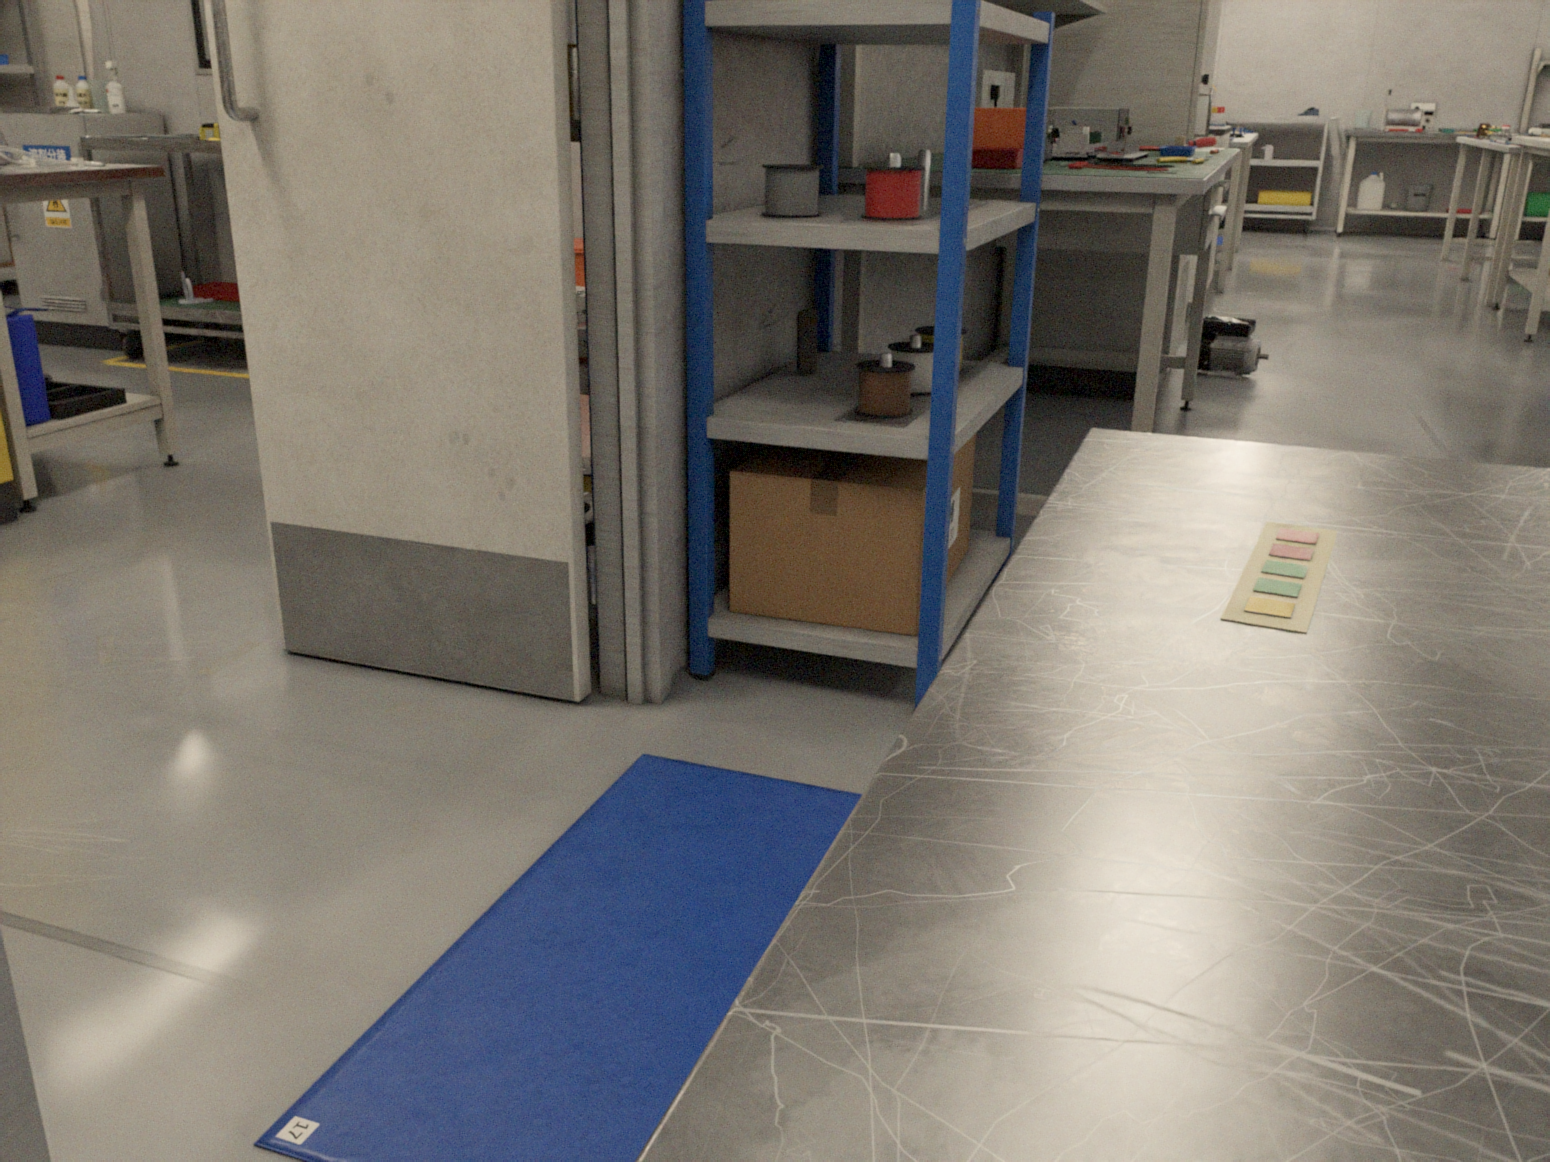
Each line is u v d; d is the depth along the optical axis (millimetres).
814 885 237
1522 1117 184
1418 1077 192
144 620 2633
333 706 2273
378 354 2198
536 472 2164
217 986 1557
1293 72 10928
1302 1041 199
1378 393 4855
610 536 2223
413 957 1613
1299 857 247
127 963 1596
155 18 5305
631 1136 1335
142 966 1591
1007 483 2769
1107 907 231
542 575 2222
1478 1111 185
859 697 2331
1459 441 4171
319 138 2109
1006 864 244
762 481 2278
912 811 262
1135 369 4655
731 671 2431
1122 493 477
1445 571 401
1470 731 298
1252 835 255
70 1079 1408
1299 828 257
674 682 2352
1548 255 5832
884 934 223
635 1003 1531
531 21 1927
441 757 2102
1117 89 4394
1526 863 246
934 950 219
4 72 6555
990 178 2662
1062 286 4652
